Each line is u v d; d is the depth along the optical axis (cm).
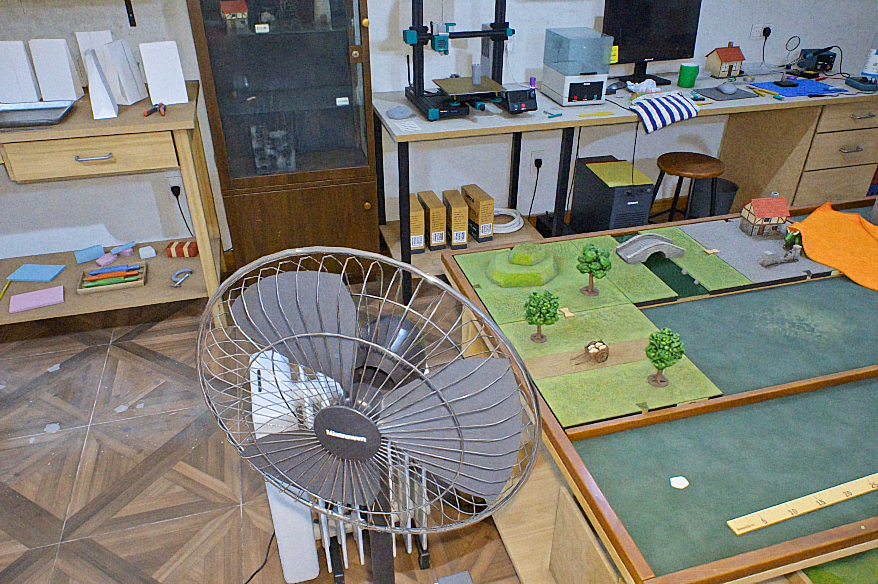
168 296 248.9
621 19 283.5
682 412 106.3
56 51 228.2
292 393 135.6
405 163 243.9
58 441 207.5
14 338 255.7
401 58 281.2
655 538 87.1
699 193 324.3
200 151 270.6
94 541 175.4
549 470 168.8
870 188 335.8
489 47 263.5
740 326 130.4
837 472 97.2
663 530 88.2
